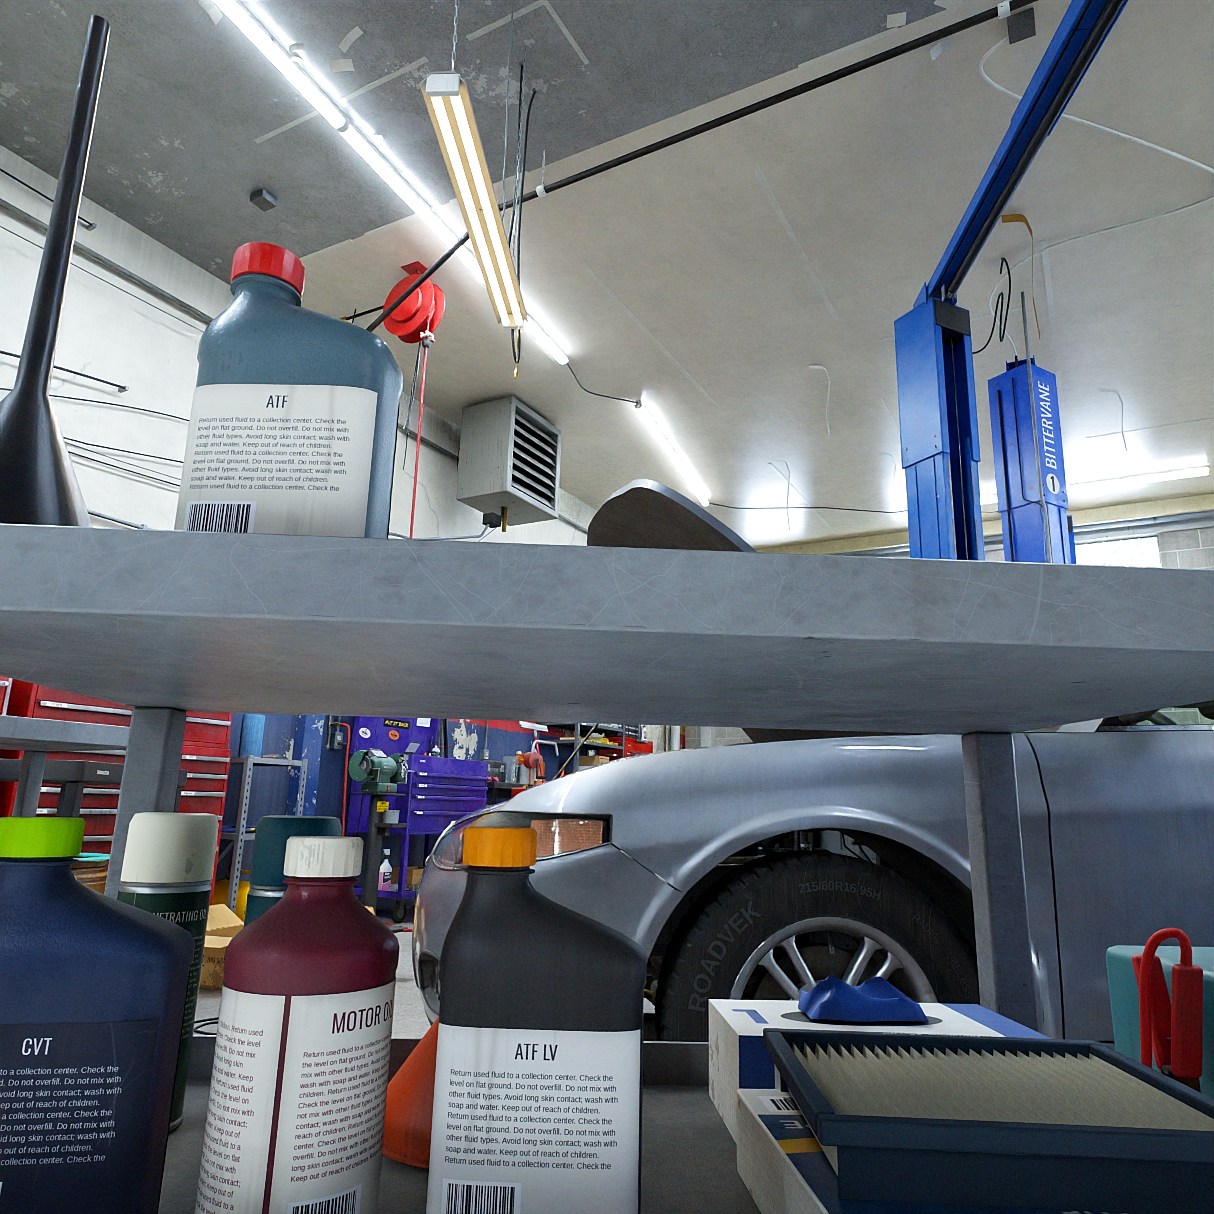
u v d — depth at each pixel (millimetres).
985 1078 539
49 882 449
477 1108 422
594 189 4703
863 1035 609
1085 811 1795
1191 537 9050
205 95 4156
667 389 6905
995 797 813
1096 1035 1725
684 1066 782
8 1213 402
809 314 5822
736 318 5890
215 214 4992
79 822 466
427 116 4239
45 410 505
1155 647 415
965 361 4807
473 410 7126
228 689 661
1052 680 516
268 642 460
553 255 5271
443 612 403
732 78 3975
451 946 443
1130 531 9288
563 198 4778
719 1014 722
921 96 4050
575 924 449
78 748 1919
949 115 4155
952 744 1868
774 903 1738
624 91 4061
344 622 404
